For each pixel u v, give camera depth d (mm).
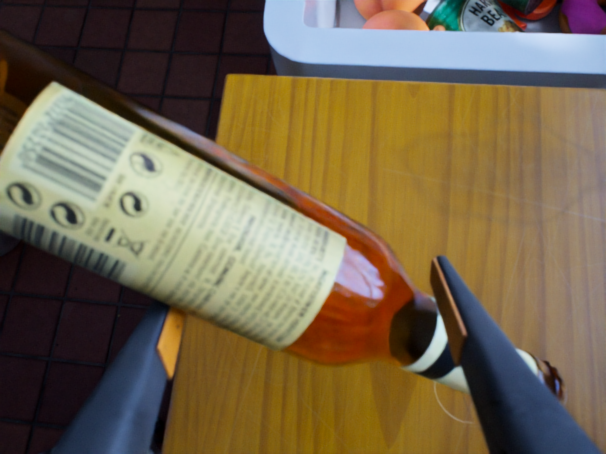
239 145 284
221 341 253
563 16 532
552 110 272
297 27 316
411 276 253
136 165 113
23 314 1203
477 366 119
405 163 271
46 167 107
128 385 117
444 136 274
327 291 128
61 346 1171
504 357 117
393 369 240
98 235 114
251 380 245
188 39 1394
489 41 299
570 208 255
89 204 110
